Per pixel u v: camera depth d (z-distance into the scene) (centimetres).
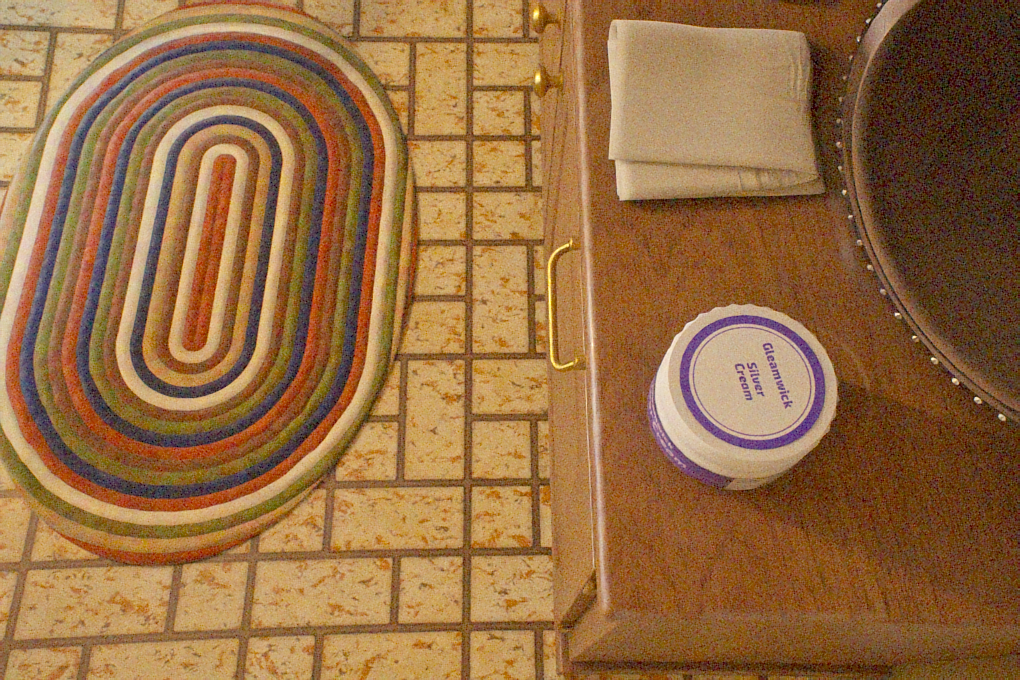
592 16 62.2
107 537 133.9
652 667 119.8
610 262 55.7
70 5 167.9
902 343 54.0
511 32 168.0
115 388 141.9
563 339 98.9
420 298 148.8
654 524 50.0
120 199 153.5
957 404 52.7
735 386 46.5
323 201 154.1
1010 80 60.3
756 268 55.6
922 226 56.5
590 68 60.7
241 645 129.5
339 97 161.5
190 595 131.8
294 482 136.9
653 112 58.0
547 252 128.0
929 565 49.5
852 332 54.2
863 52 59.9
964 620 48.7
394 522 135.6
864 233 55.4
